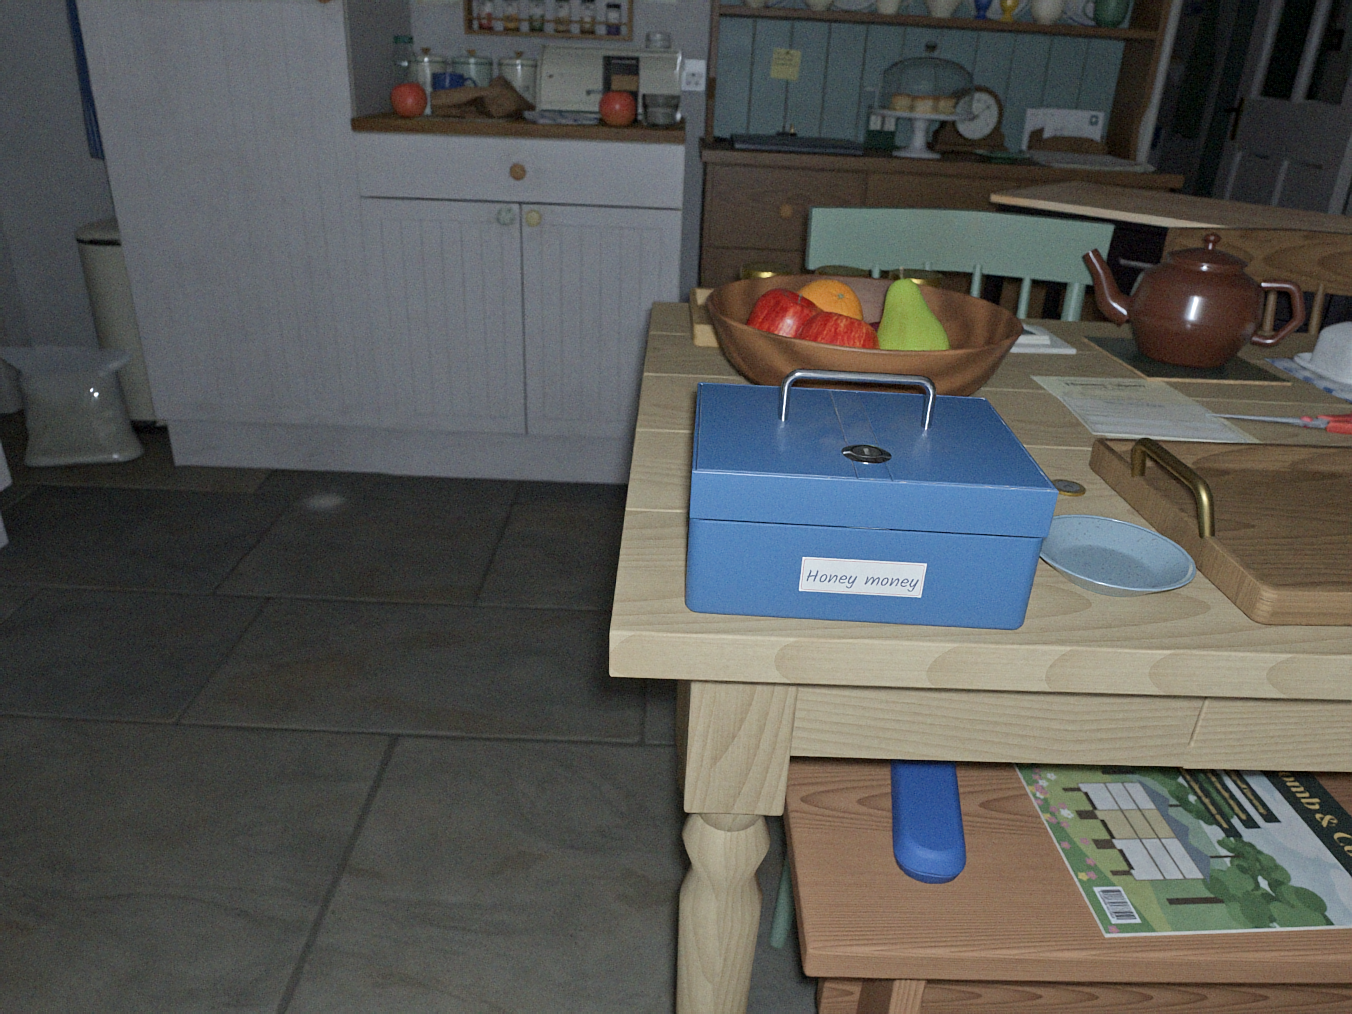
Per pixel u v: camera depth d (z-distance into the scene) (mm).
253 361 2365
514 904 1280
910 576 532
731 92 2603
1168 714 631
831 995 902
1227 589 589
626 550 617
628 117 2132
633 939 1237
